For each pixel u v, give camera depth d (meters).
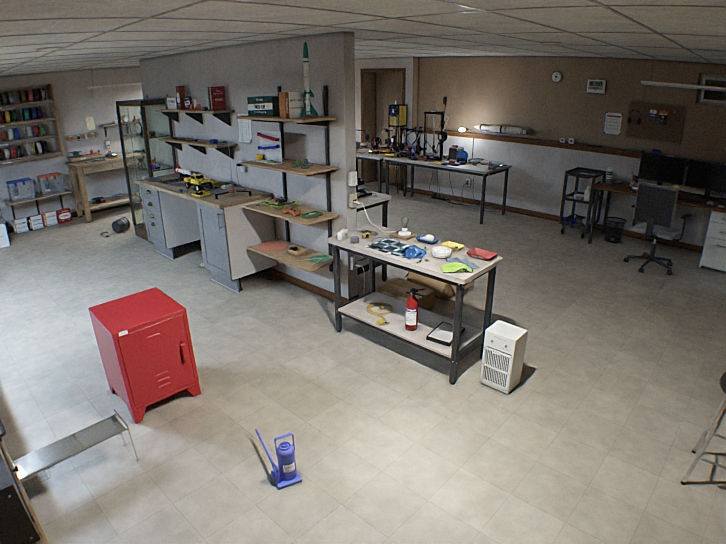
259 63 4.281
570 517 2.188
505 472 2.496
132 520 2.172
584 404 3.010
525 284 4.810
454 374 3.220
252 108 4.072
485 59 7.075
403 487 2.421
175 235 5.488
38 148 6.560
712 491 2.240
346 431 2.833
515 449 2.658
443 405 3.053
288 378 3.345
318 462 2.593
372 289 4.135
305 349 3.705
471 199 7.785
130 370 2.751
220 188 4.912
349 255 4.213
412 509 2.285
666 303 4.346
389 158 7.496
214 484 2.425
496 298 4.517
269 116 3.958
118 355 2.674
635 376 3.271
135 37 3.158
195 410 3.000
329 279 4.455
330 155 3.991
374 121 9.096
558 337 3.820
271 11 2.362
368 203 4.380
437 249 3.349
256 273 5.135
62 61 4.749
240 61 4.462
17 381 3.209
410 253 3.257
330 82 3.758
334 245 3.675
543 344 3.725
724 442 2.572
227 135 4.947
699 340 3.690
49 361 3.478
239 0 1.978
